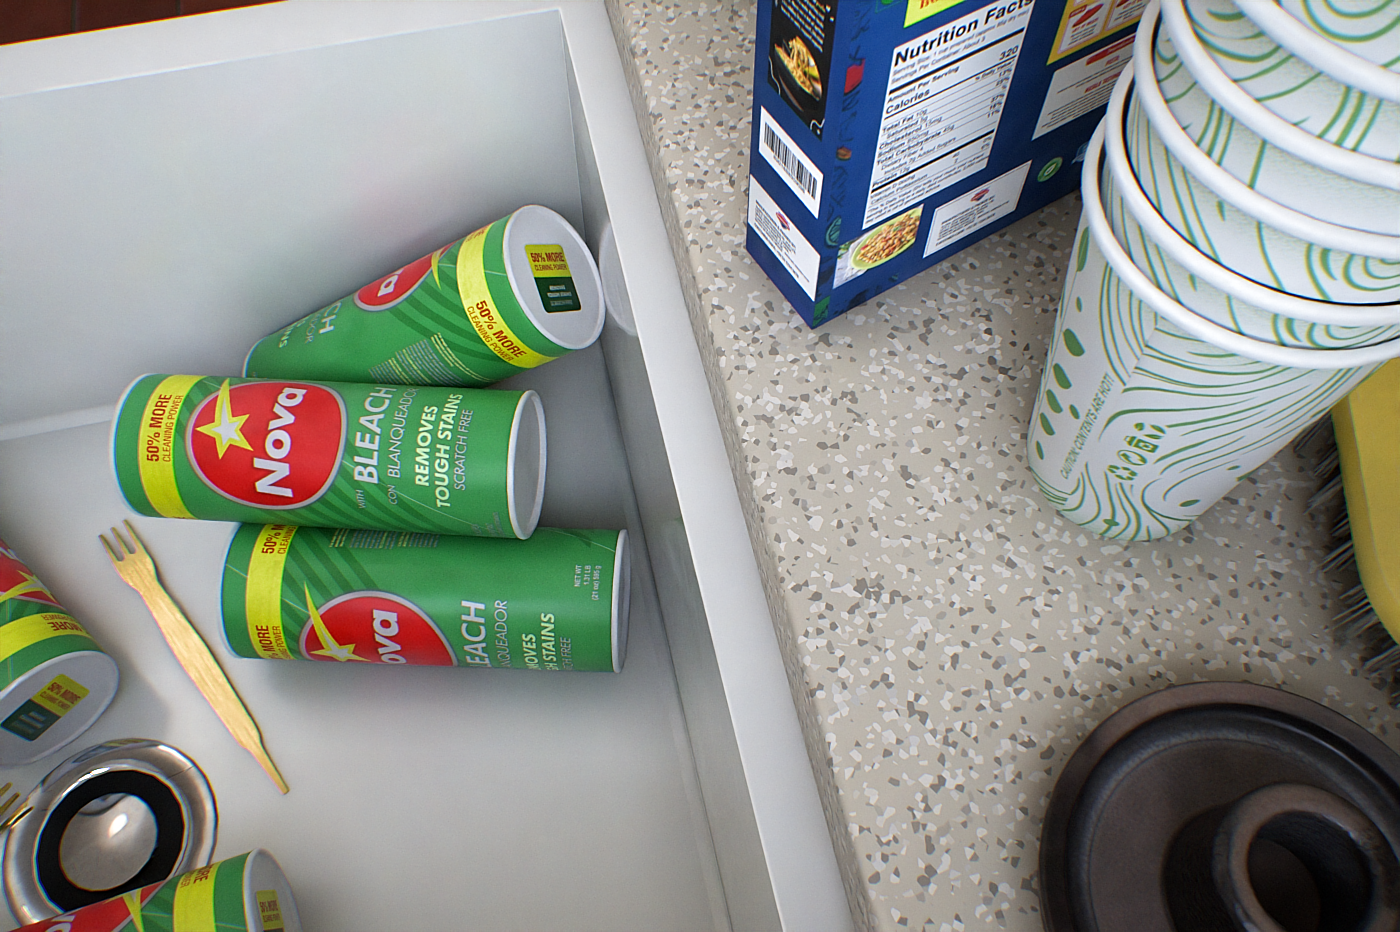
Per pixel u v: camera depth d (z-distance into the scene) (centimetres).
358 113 50.4
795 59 28.5
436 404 50.7
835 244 32.4
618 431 62.6
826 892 31.8
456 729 55.4
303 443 50.2
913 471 33.4
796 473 33.4
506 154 54.3
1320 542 32.4
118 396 63.0
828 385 34.8
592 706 56.0
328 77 48.5
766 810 32.8
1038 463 32.5
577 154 54.2
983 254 37.1
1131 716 28.4
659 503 45.4
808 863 32.1
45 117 47.1
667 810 53.7
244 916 45.3
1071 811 27.4
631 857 52.7
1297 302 21.0
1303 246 20.1
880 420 34.2
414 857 52.7
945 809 29.0
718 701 37.0
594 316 54.0
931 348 35.4
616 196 43.3
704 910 51.6
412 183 54.6
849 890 30.5
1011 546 32.3
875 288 35.8
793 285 35.1
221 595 52.1
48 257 53.5
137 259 54.8
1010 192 35.8
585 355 65.4
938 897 28.0
